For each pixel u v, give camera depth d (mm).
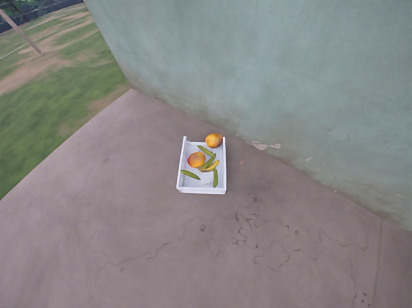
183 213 875
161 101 1434
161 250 767
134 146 1155
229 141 1139
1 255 722
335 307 573
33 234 801
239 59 610
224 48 606
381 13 257
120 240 795
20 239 781
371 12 267
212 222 842
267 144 981
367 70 359
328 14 322
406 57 281
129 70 1291
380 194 654
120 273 703
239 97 802
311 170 890
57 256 737
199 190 908
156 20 667
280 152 958
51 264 712
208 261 733
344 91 446
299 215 830
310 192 899
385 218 750
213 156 1002
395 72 317
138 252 761
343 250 705
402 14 235
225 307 616
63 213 879
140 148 1141
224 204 895
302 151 817
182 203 908
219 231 814
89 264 722
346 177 734
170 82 1075
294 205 864
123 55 1131
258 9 411
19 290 629
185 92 1071
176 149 1120
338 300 587
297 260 705
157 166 1051
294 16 372
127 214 877
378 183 617
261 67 580
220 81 787
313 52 419
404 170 486
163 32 711
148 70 1108
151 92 1402
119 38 963
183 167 967
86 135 1255
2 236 786
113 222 851
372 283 604
